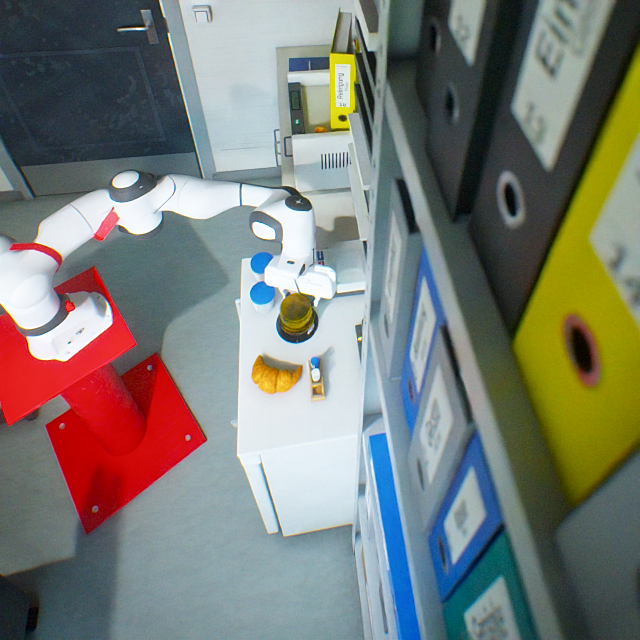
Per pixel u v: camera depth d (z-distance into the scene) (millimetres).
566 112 221
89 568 1726
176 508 1857
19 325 1397
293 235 1343
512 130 277
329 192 1828
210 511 1853
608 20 188
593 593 204
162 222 1515
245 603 1675
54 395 1412
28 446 1986
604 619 197
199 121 2721
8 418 1362
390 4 482
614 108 196
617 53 184
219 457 1980
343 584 1718
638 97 175
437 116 382
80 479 1901
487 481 362
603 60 193
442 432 456
